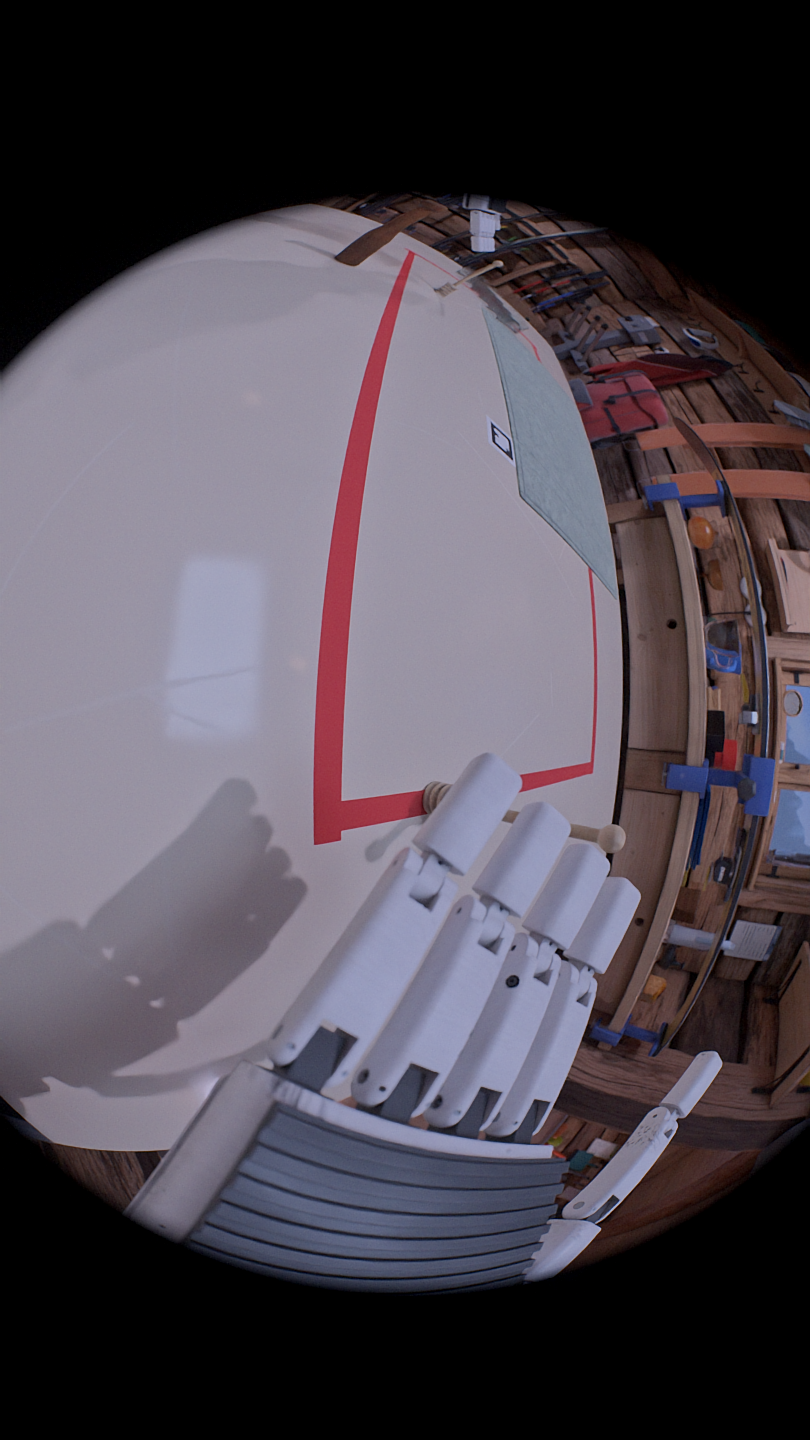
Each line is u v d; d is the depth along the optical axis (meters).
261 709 0.132
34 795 0.069
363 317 0.118
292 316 0.086
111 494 0.073
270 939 0.137
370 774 0.171
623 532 0.638
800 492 0.315
